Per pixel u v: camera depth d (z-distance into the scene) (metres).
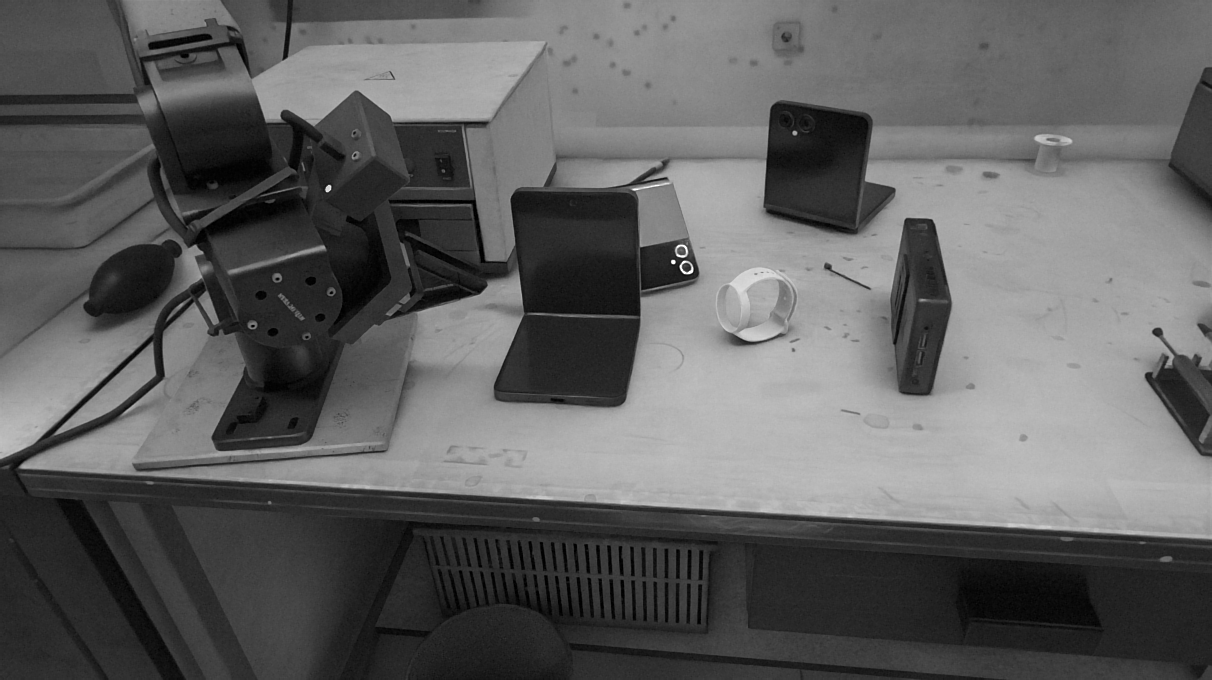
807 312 0.770
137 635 0.790
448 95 0.812
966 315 0.752
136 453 0.643
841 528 0.554
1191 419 0.607
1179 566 0.533
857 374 0.684
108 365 0.752
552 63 1.072
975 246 0.864
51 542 0.718
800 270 0.839
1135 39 0.965
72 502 0.702
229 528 0.933
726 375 0.692
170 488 0.622
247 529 0.969
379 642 1.384
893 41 1.002
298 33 1.093
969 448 0.601
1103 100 1.009
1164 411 0.625
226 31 0.466
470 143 0.766
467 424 0.653
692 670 1.310
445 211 0.802
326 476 0.609
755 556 0.643
